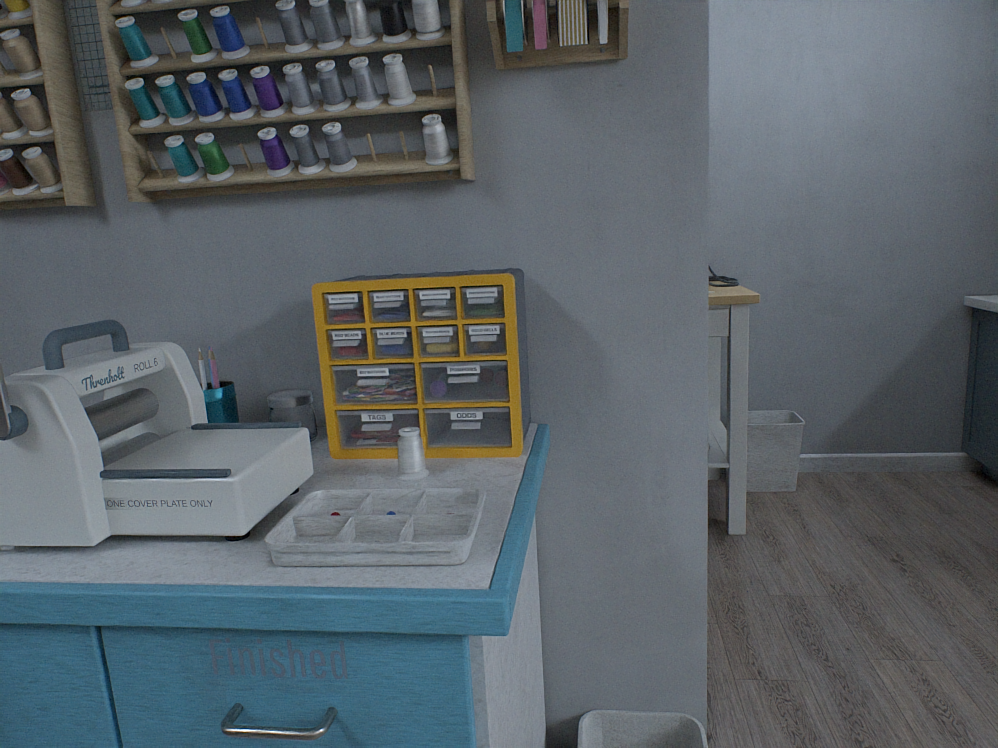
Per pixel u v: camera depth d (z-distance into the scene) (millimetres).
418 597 619
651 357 1105
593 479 1160
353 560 675
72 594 666
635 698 1234
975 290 2979
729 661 1892
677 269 1072
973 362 2978
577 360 1122
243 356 1197
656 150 1040
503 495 840
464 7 1031
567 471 1163
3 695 722
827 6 2831
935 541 2497
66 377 734
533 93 1046
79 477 714
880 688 1752
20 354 1253
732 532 2639
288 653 665
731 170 3008
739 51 2907
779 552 2482
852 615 2073
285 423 895
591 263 1087
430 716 659
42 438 710
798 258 3046
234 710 675
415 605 620
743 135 2972
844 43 2850
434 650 644
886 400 3122
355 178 1103
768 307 3106
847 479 3114
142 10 1053
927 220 2947
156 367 874
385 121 1083
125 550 747
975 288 2977
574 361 1123
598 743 1247
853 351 3097
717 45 2914
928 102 2855
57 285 1215
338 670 662
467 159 1024
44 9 1073
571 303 1104
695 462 1131
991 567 2298
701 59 1006
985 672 1789
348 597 628
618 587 1194
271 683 675
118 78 1074
